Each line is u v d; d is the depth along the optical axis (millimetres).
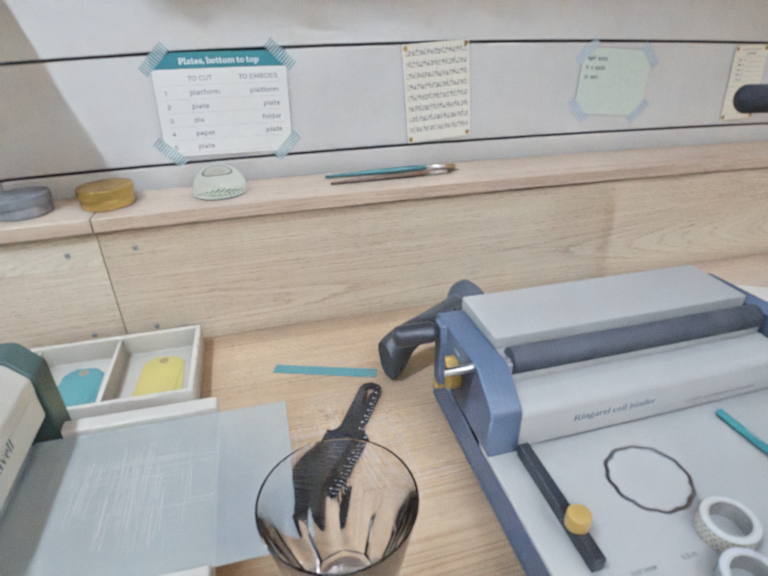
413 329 389
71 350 615
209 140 661
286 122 676
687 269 560
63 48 570
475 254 735
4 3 535
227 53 618
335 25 637
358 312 730
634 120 814
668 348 471
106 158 639
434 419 535
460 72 704
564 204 735
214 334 686
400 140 730
